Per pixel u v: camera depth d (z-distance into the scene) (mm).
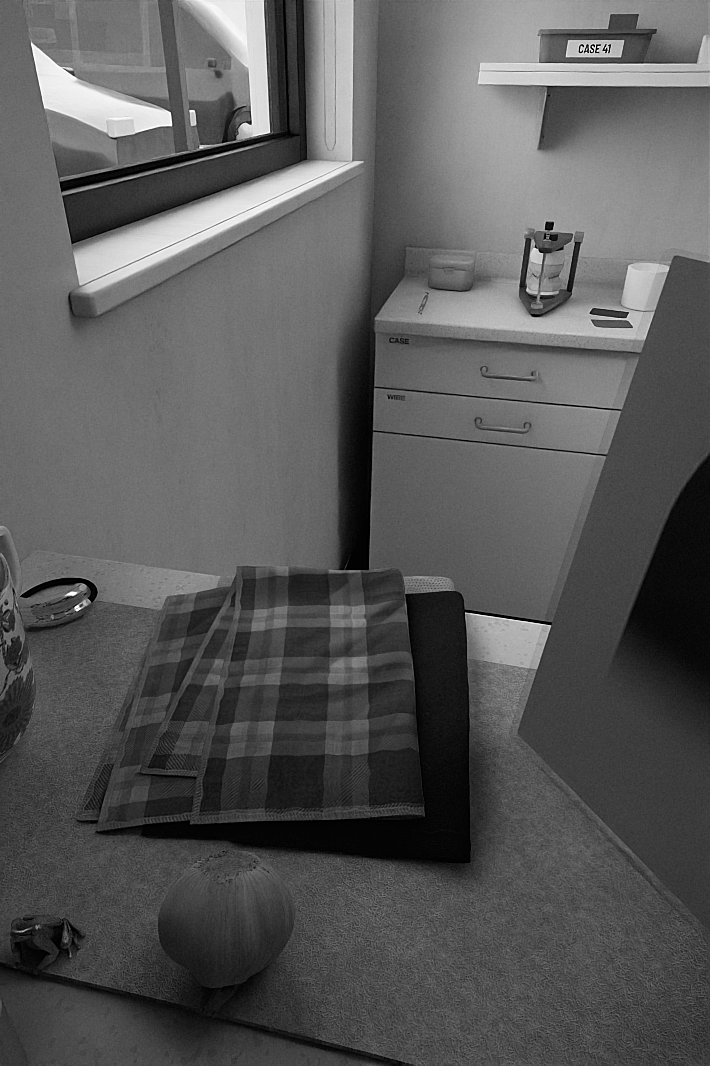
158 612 478
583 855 336
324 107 1374
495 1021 278
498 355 1430
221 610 465
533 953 299
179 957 271
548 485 1553
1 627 332
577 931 307
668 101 1463
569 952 300
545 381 1437
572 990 288
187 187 957
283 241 1083
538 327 1386
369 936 303
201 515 907
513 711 410
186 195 957
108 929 304
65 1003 285
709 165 1503
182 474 837
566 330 1372
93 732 391
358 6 1331
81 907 312
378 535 1713
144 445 739
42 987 289
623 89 1468
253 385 1033
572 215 1600
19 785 363
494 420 1502
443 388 1489
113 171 826
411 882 323
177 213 894
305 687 398
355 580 475
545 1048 271
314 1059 270
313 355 1328
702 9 1384
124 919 308
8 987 289
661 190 1542
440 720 380
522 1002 284
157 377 748
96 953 296
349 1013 279
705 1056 271
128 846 335
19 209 518
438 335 1414
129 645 450
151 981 288
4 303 514
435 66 1512
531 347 1409
